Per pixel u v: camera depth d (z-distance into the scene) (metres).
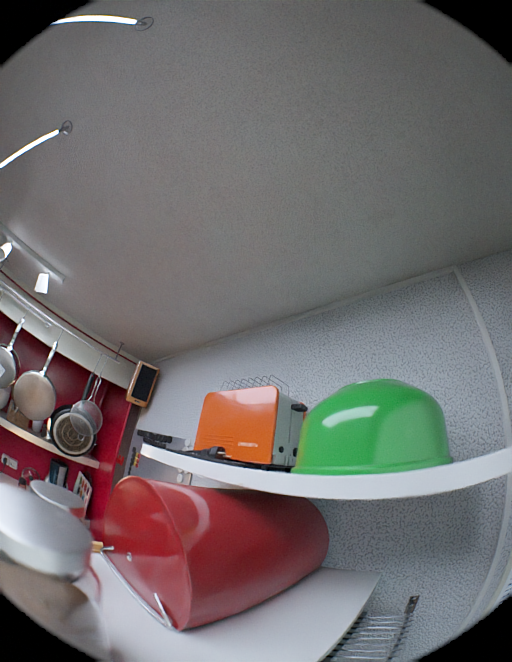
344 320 0.634
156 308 0.834
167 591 0.111
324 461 0.235
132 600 0.101
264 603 0.161
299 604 0.155
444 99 0.153
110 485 0.911
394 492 0.153
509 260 0.338
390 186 0.358
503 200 0.254
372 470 0.189
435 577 0.138
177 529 0.161
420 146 0.263
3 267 0.669
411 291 0.533
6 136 0.174
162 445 0.816
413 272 0.525
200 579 0.123
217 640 0.065
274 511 0.293
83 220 0.501
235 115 0.292
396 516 0.290
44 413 0.700
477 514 0.176
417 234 0.430
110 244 0.580
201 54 0.177
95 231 0.537
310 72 0.202
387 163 0.319
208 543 0.167
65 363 1.359
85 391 0.914
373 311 0.585
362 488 0.174
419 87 0.159
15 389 0.602
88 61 0.118
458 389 0.345
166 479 0.707
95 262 0.648
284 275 0.622
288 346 0.717
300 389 0.608
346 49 0.143
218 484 0.586
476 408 0.298
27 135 0.217
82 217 0.491
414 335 0.475
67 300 0.872
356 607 0.122
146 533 0.172
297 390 0.612
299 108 0.268
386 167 0.327
